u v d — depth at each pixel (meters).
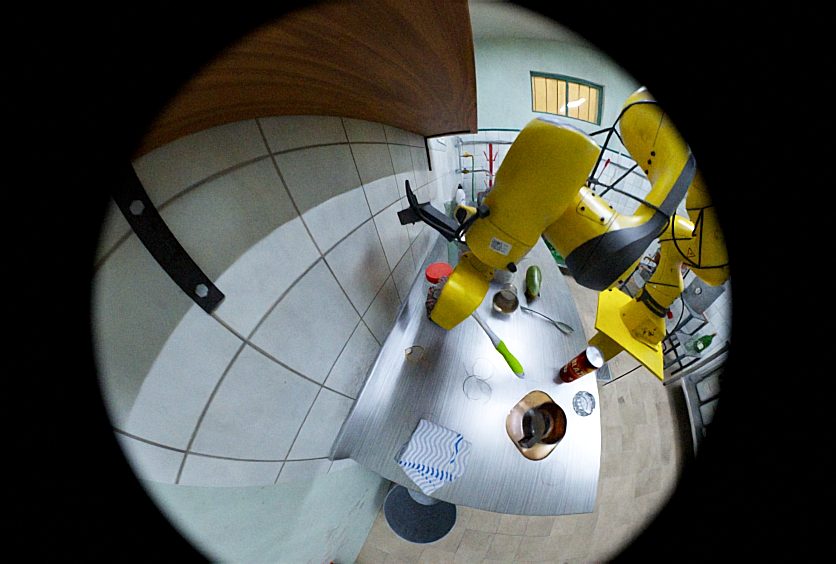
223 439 0.076
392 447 0.291
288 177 0.123
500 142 1.115
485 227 0.154
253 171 0.085
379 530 0.480
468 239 0.185
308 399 0.202
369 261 0.310
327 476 0.233
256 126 0.062
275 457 0.133
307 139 0.120
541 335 0.389
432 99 0.137
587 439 0.178
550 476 0.164
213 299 0.082
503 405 0.304
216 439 0.069
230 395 0.097
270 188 0.110
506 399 0.311
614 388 0.652
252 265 0.117
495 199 0.134
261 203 0.107
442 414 0.325
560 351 0.341
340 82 0.063
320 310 0.217
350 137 0.176
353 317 0.291
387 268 0.380
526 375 0.333
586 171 0.062
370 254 0.309
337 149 0.166
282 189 0.123
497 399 0.317
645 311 0.197
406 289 0.508
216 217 0.071
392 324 0.431
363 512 0.395
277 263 0.144
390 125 0.243
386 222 0.339
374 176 0.262
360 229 0.266
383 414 0.348
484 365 0.381
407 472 0.239
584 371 0.223
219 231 0.078
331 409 0.251
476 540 0.358
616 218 0.072
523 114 0.774
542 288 0.500
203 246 0.068
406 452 0.258
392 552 0.358
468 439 0.275
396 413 0.345
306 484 0.177
